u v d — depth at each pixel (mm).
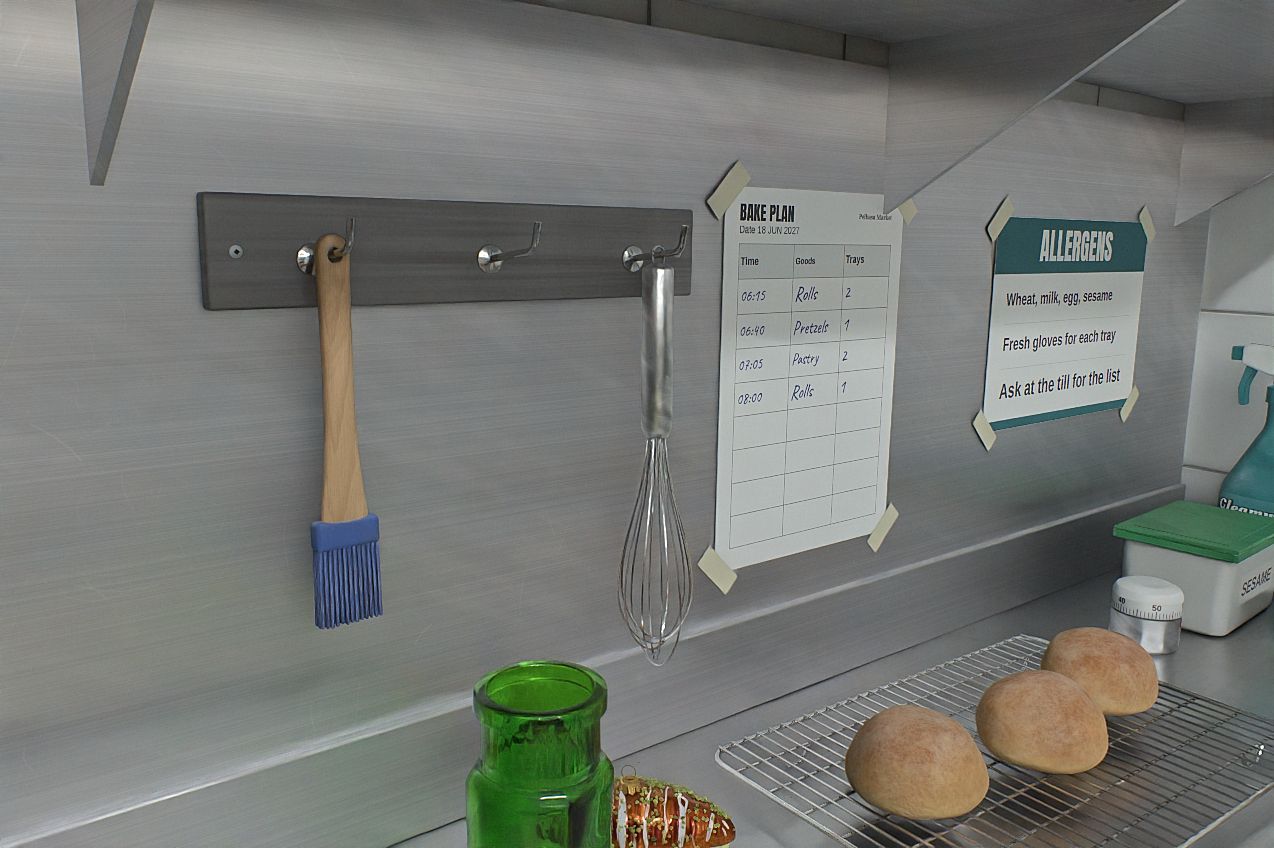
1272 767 757
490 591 670
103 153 472
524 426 667
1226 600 992
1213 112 1148
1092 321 1104
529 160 640
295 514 579
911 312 906
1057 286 1049
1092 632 822
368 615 561
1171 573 1022
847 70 809
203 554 550
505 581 676
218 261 521
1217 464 1282
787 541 844
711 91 725
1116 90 1076
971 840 628
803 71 779
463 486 645
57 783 521
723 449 782
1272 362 1137
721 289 759
